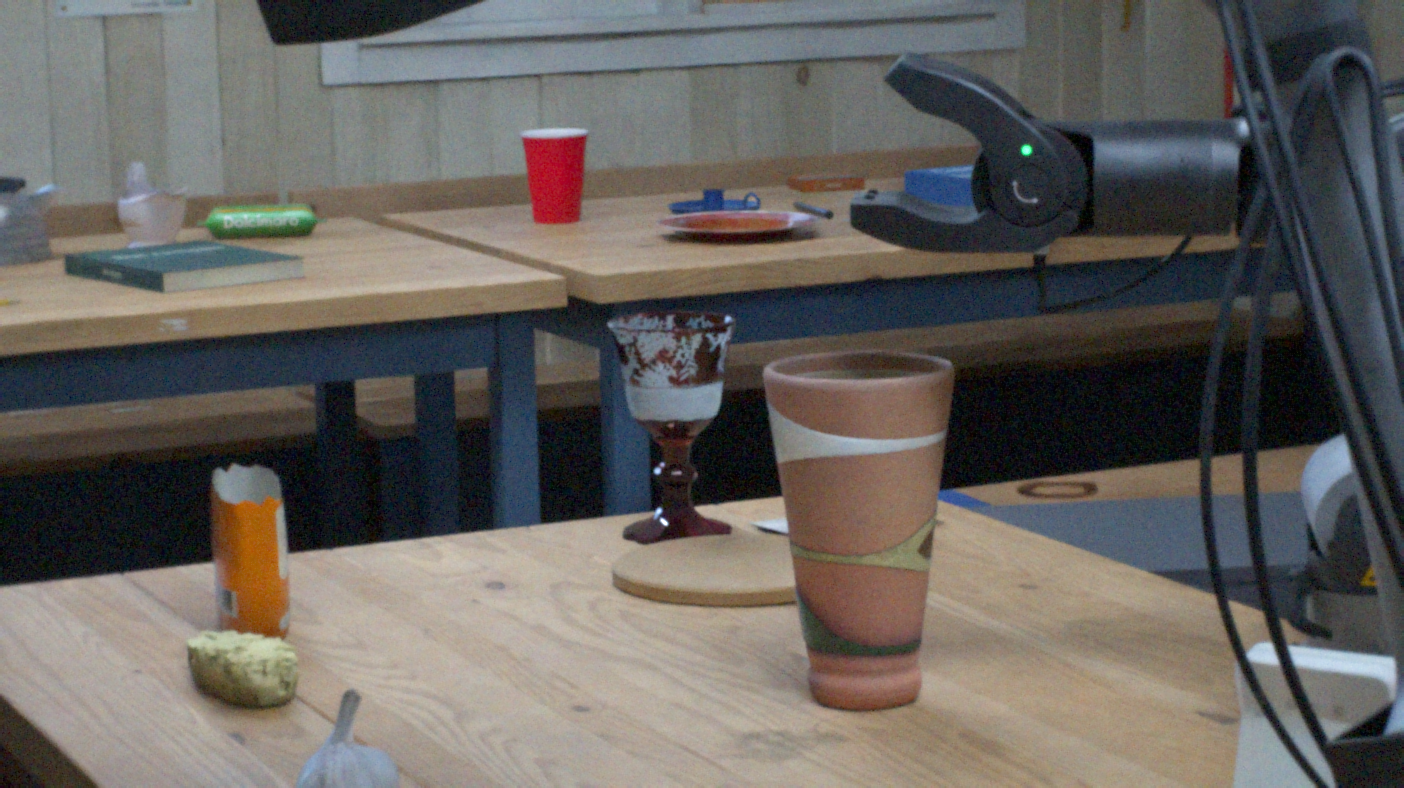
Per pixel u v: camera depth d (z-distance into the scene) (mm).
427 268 3995
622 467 3986
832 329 4091
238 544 2110
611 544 2411
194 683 2037
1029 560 2327
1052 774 1800
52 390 3681
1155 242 4230
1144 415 5219
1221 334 1277
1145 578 2264
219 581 2142
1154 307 5626
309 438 4611
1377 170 1277
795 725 1910
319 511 4649
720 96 5232
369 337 3832
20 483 4460
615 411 3972
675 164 5195
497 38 5036
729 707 1953
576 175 4412
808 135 5309
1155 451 5237
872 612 1918
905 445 1894
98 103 4814
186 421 4722
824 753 1851
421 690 2008
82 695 2014
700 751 1861
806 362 1973
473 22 5112
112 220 4818
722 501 4920
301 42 1497
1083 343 5251
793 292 4060
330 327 3810
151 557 4553
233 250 4014
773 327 4055
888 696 1934
